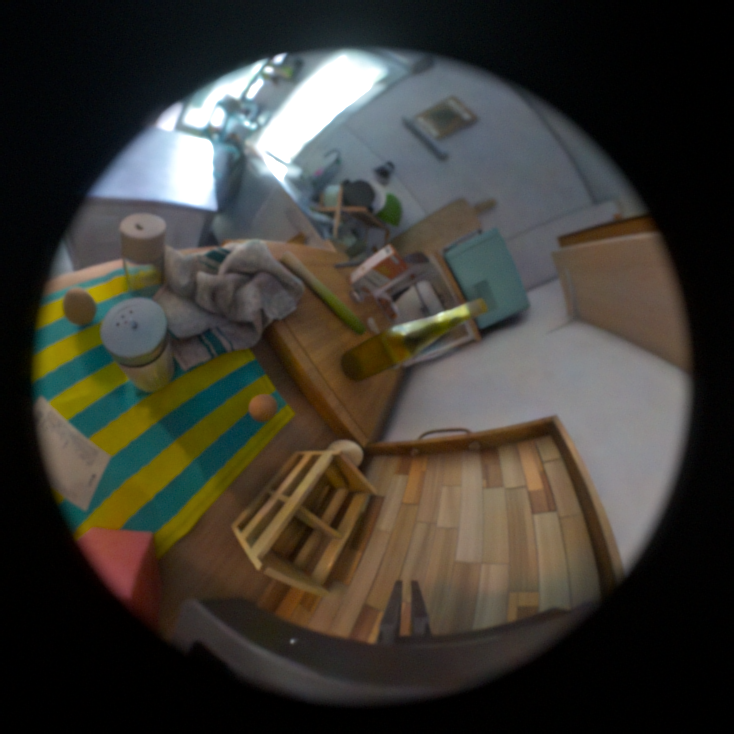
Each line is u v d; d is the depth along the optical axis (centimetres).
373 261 47.7
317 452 23.3
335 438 35.7
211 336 20.6
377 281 54.4
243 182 64.1
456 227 83.2
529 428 19.3
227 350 22.2
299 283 29.8
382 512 23.4
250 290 21.9
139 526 6.8
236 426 21.5
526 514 12.3
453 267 52.7
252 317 22.6
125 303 6.8
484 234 42.0
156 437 12.4
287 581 9.2
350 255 79.2
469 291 54.6
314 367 31.4
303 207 64.7
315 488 26.9
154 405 13.2
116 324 6.2
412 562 14.6
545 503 11.7
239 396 23.3
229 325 23.7
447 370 59.2
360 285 54.7
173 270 14.3
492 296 51.7
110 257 19.6
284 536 19.2
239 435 21.4
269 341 29.4
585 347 23.1
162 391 14.5
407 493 24.7
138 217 6.4
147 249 8.7
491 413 31.4
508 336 51.0
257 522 14.2
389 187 84.9
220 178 58.3
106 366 8.7
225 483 17.3
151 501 9.0
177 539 9.4
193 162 27.5
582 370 20.7
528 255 63.5
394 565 15.0
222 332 22.4
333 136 67.7
